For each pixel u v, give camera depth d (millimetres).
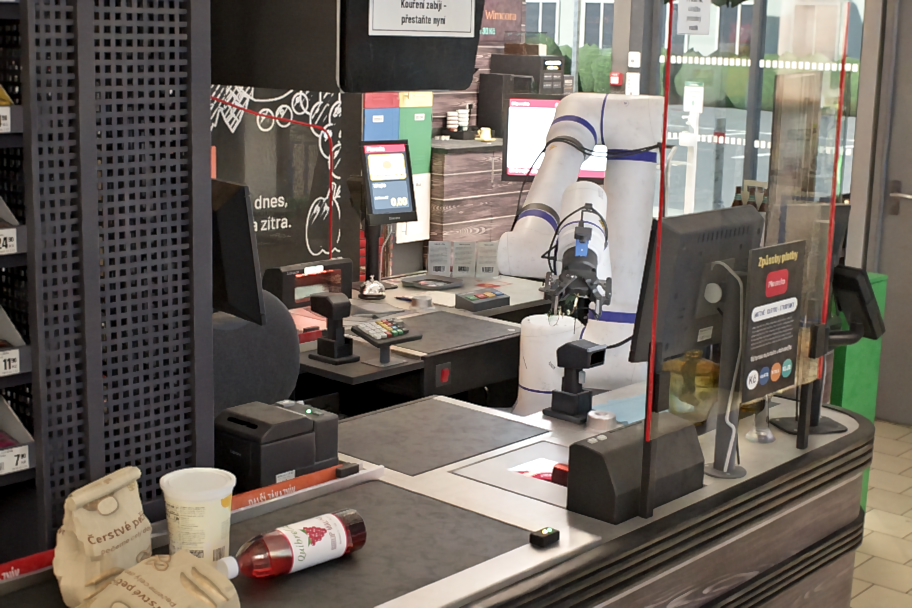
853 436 2905
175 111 2221
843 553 2928
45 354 2106
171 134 2322
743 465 2700
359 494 2482
